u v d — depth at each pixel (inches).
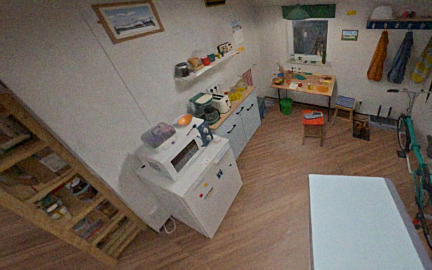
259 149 98.52
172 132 52.92
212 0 78.03
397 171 81.59
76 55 40.83
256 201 74.25
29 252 64.13
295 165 88.05
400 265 31.94
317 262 33.04
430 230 61.71
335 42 101.39
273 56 123.05
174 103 66.39
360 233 36.42
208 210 58.74
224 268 56.81
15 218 74.95
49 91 37.68
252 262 57.61
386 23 86.31
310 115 92.96
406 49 83.96
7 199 37.91
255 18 113.79
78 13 40.36
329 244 35.22
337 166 85.96
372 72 94.51
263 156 94.17
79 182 53.81
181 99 69.09
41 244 66.07
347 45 99.59
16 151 38.98
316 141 100.76
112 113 48.60
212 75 83.83
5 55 32.33
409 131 76.35
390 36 89.09
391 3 82.23
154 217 62.46
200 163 56.47
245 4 102.81
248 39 110.33
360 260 32.88
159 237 65.41
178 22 64.08
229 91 95.95
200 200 54.51
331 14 94.10
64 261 61.17
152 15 55.21
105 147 48.00
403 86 98.79
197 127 57.96
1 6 31.41
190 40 69.86
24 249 65.04
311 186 45.71
